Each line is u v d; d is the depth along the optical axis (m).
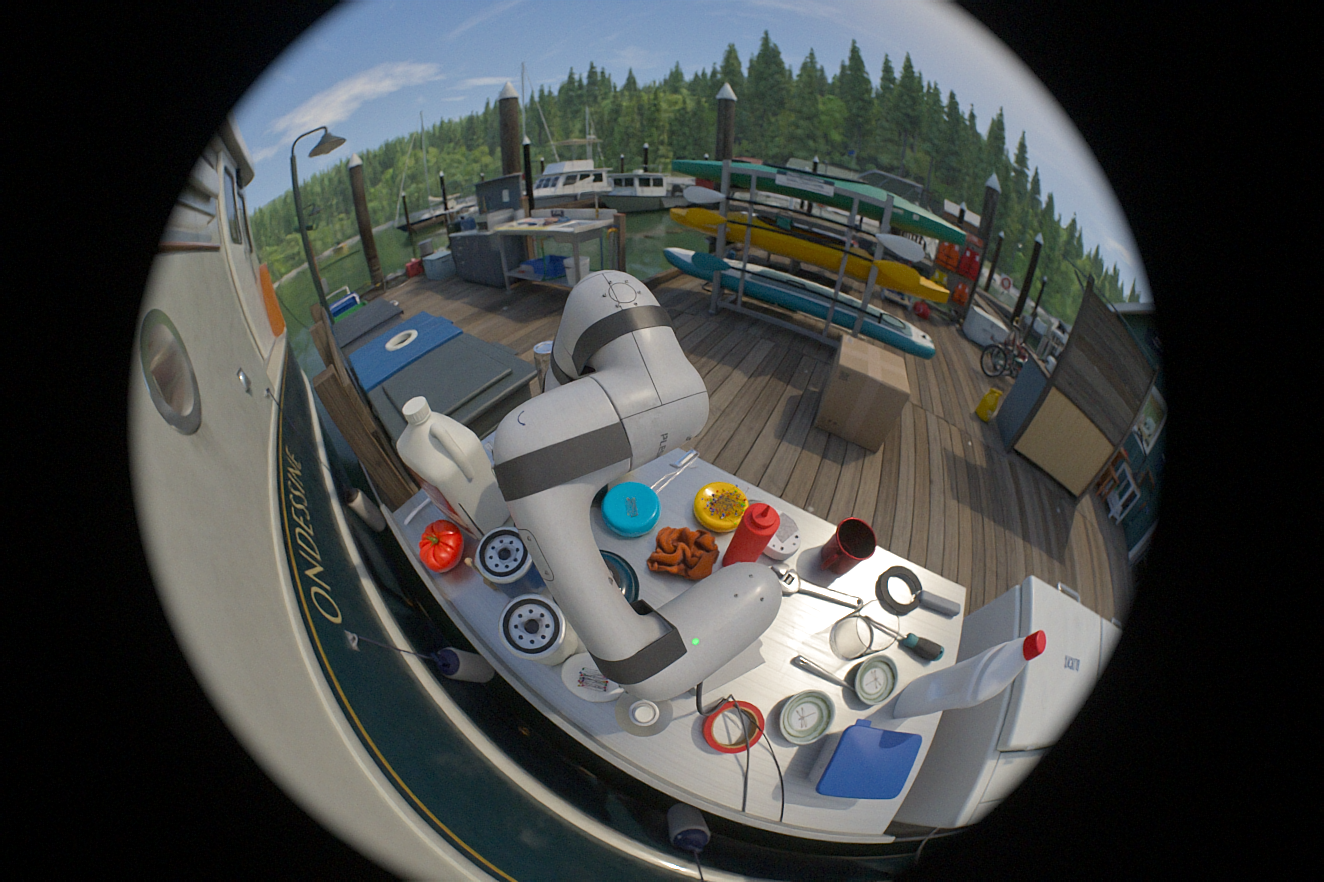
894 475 1.735
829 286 4.338
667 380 0.234
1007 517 1.332
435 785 0.245
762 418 2.130
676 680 0.195
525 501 0.188
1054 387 1.203
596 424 0.208
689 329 3.039
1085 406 0.910
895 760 0.176
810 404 2.249
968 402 2.361
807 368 2.607
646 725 0.245
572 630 0.398
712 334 2.977
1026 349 2.391
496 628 0.435
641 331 0.234
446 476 0.426
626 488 0.622
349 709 0.259
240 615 0.143
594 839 0.324
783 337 3.004
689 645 0.210
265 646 0.163
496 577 0.397
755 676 0.385
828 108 44.406
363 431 0.543
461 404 0.884
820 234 2.629
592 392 0.218
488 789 0.353
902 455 1.859
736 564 0.279
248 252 0.952
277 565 0.373
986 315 3.398
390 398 0.904
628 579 0.498
